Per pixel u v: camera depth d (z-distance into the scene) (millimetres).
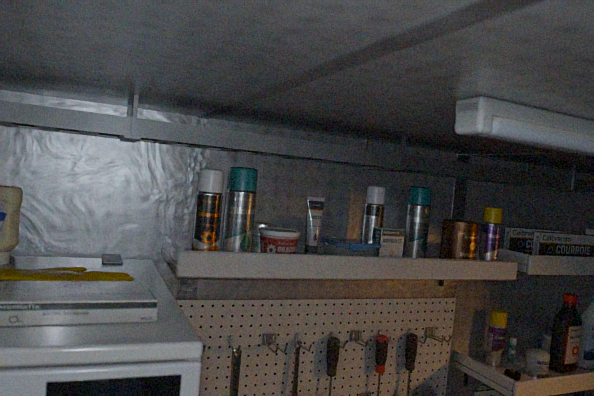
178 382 604
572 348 1528
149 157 1148
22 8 434
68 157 1077
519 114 646
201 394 1208
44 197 1063
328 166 1339
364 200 1391
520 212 1639
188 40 497
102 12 428
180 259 955
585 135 705
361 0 345
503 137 655
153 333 630
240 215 1046
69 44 559
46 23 478
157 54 571
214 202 1004
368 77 587
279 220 1290
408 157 1192
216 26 440
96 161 1101
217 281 1232
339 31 421
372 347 1404
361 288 1404
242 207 1047
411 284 1475
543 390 1367
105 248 1120
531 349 1491
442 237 1327
